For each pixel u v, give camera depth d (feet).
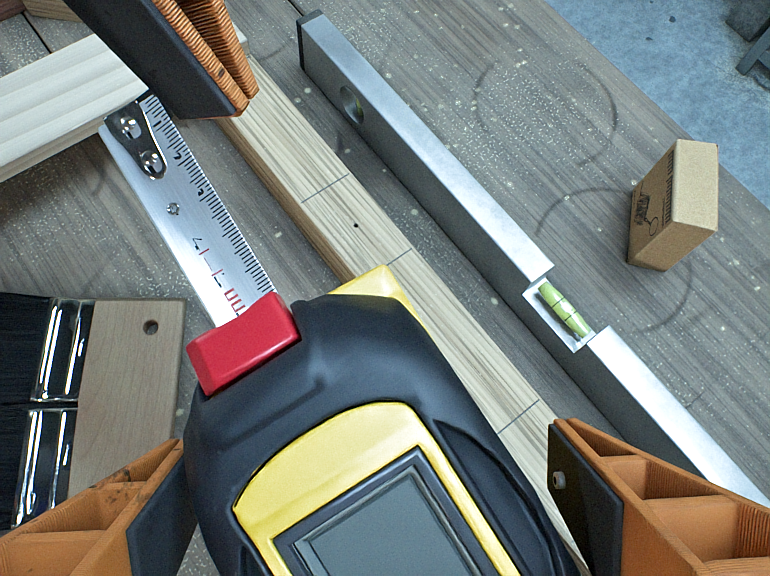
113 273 1.407
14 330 1.306
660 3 5.261
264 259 1.445
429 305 1.270
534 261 1.298
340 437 0.262
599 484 0.267
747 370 1.417
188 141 1.555
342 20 1.740
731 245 1.542
